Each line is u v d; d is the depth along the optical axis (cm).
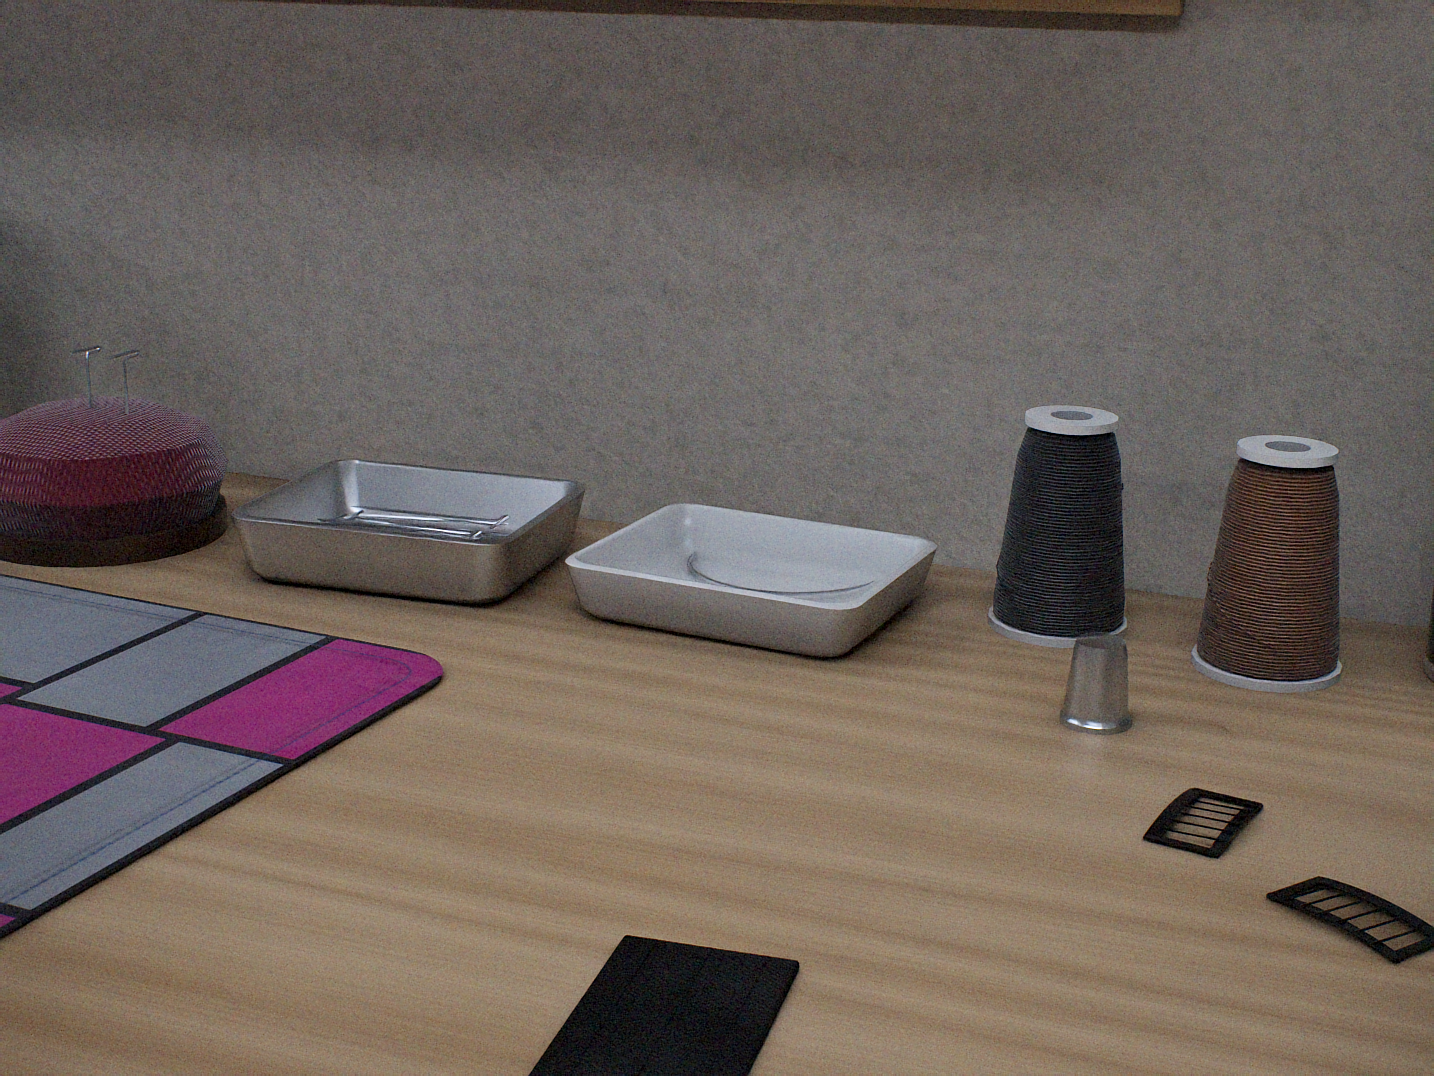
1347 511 58.7
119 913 39.6
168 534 62.2
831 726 49.9
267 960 37.9
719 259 63.9
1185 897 41.2
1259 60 56.4
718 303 64.3
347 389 70.2
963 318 61.5
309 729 48.6
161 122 70.3
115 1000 36.4
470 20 65.0
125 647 53.9
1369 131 55.9
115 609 57.0
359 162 67.8
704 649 55.2
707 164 63.2
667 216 64.2
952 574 62.4
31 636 54.6
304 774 46.4
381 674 52.4
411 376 69.1
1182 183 58.1
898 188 61.2
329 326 69.8
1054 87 58.7
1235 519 53.0
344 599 58.7
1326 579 52.7
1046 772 47.4
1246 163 57.3
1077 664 49.8
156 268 71.9
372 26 66.3
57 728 48.3
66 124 71.8
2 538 61.4
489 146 65.9
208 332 71.8
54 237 73.2
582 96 64.2
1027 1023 36.2
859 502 64.2
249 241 70.2
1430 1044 35.8
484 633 56.1
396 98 66.7
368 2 66.2
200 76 69.2
